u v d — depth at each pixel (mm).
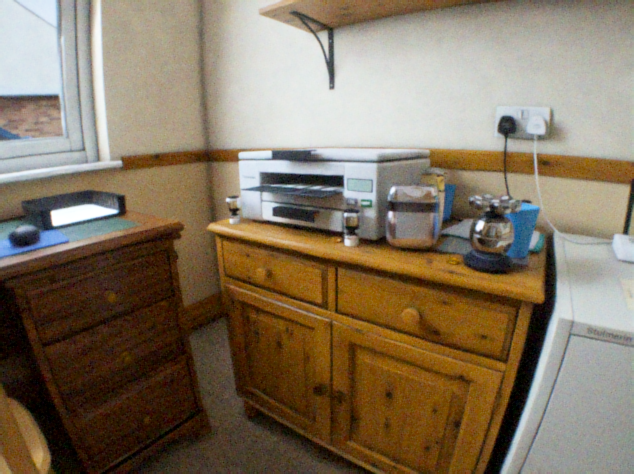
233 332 1020
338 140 1194
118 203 932
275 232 836
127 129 1294
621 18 622
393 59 1004
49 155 1152
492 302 547
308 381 875
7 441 341
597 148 735
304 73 1209
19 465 357
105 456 757
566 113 761
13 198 982
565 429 429
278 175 947
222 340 1627
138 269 802
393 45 992
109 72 1184
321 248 721
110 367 762
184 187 1567
